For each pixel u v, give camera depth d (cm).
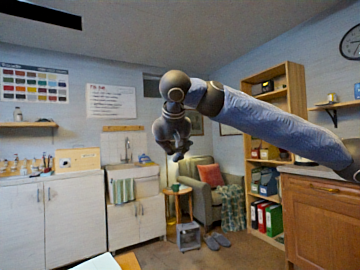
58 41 198.0
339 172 48.5
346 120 156.6
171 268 165.5
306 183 133.0
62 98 217.7
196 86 41.6
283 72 198.3
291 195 143.0
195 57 255.4
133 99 259.0
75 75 225.8
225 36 205.1
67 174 166.0
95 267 54.9
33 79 205.1
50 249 157.8
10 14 145.6
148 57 247.9
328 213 121.6
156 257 182.2
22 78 200.5
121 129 248.5
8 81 194.8
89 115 230.6
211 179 259.5
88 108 230.4
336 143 44.1
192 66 286.9
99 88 237.7
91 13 158.0
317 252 128.0
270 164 221.2
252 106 42.8
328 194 120.8
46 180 158.3
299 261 139.0
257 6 159.4
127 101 254.7
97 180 178.1
